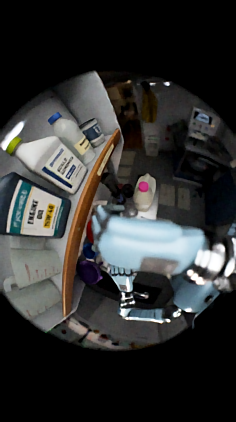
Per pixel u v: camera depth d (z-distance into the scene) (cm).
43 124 8.9
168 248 5.8
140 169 173.5
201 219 105.1
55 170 11.9
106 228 7.8
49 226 13.2
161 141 138.0
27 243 13.9
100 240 8.5
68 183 15.9
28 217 8.8
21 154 5.4
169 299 79.9
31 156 6.8
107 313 70.1
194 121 28.4
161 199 142.7
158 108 62.3
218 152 41.0
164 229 6.2
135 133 222.2
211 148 47.1
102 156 17.6
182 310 10.2
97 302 93.3
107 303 96.2
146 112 73.9
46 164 9.8
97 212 11.0
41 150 7.8
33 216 9.8
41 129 9.4
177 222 122.8
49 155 9.5
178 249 5.3
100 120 17.7
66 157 12.8
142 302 95.4
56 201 14.4
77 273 37.9
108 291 123.5
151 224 6.7
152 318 15.2
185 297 13.6
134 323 49.3
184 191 129.6
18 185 6.4
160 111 67.0
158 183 152.1
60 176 13.5
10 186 5.1
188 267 5.1
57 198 14.6
